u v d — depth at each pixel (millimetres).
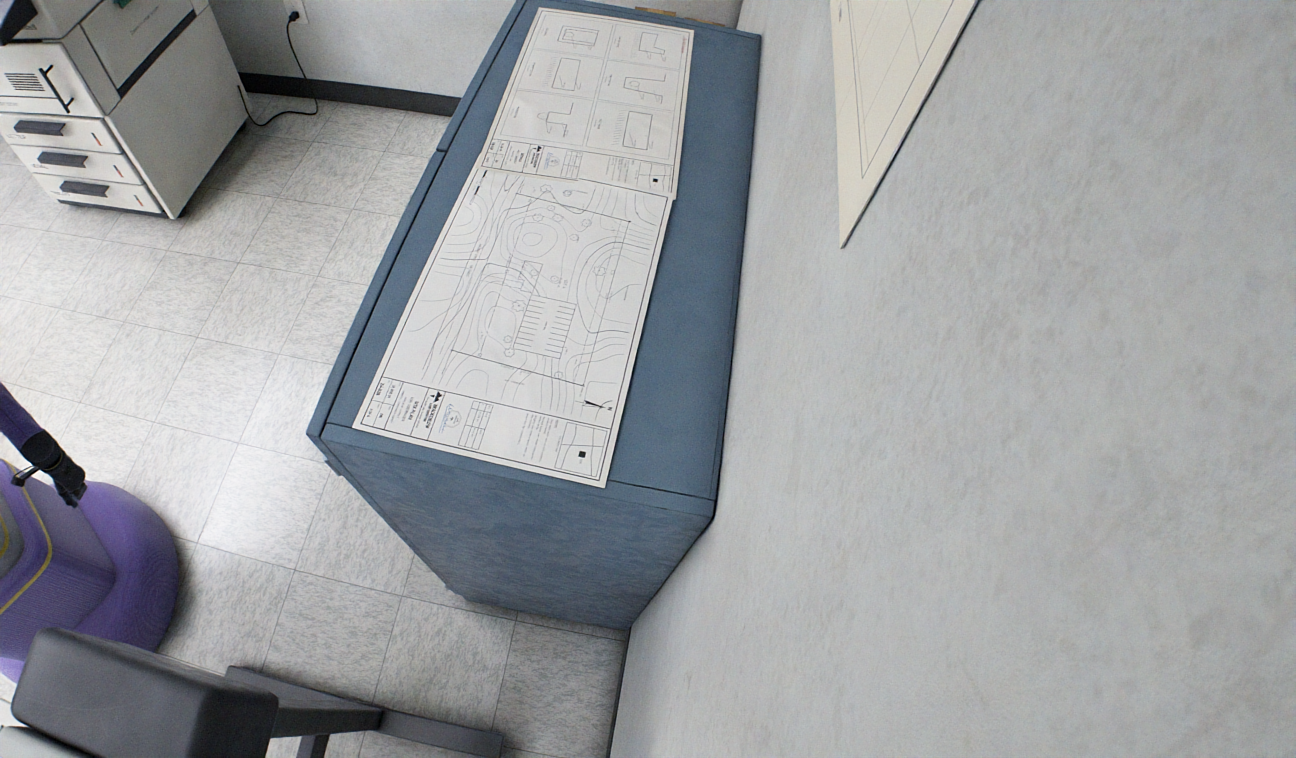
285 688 1375
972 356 206
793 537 372
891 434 262
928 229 259
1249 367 97
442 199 804
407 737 1368
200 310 1858
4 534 1009
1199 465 106
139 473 1599
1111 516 128
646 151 885
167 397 1713
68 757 503
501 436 663
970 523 188
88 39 1369
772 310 564
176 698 552
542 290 753
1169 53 124
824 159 466
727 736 420
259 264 1961
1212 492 102
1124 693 112
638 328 744
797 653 320
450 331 714
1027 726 139
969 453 197
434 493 742
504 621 1564
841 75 441
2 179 2016
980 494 186
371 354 690
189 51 1778
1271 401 91
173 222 2002
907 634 212
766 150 778
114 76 1500
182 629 1436
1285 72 90
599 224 810
